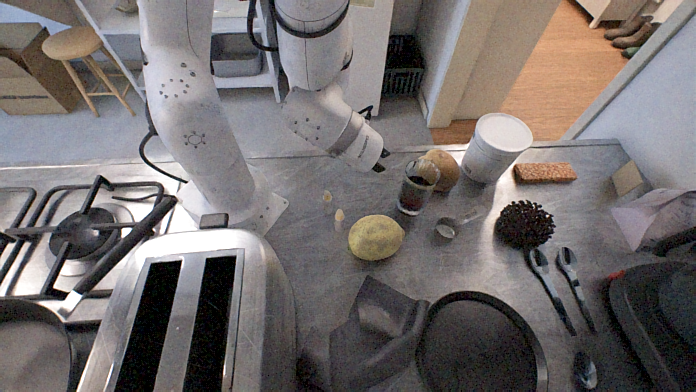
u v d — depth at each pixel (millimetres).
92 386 248
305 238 537
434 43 1800
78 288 382
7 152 1769
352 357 424
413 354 416
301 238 536
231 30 1628
